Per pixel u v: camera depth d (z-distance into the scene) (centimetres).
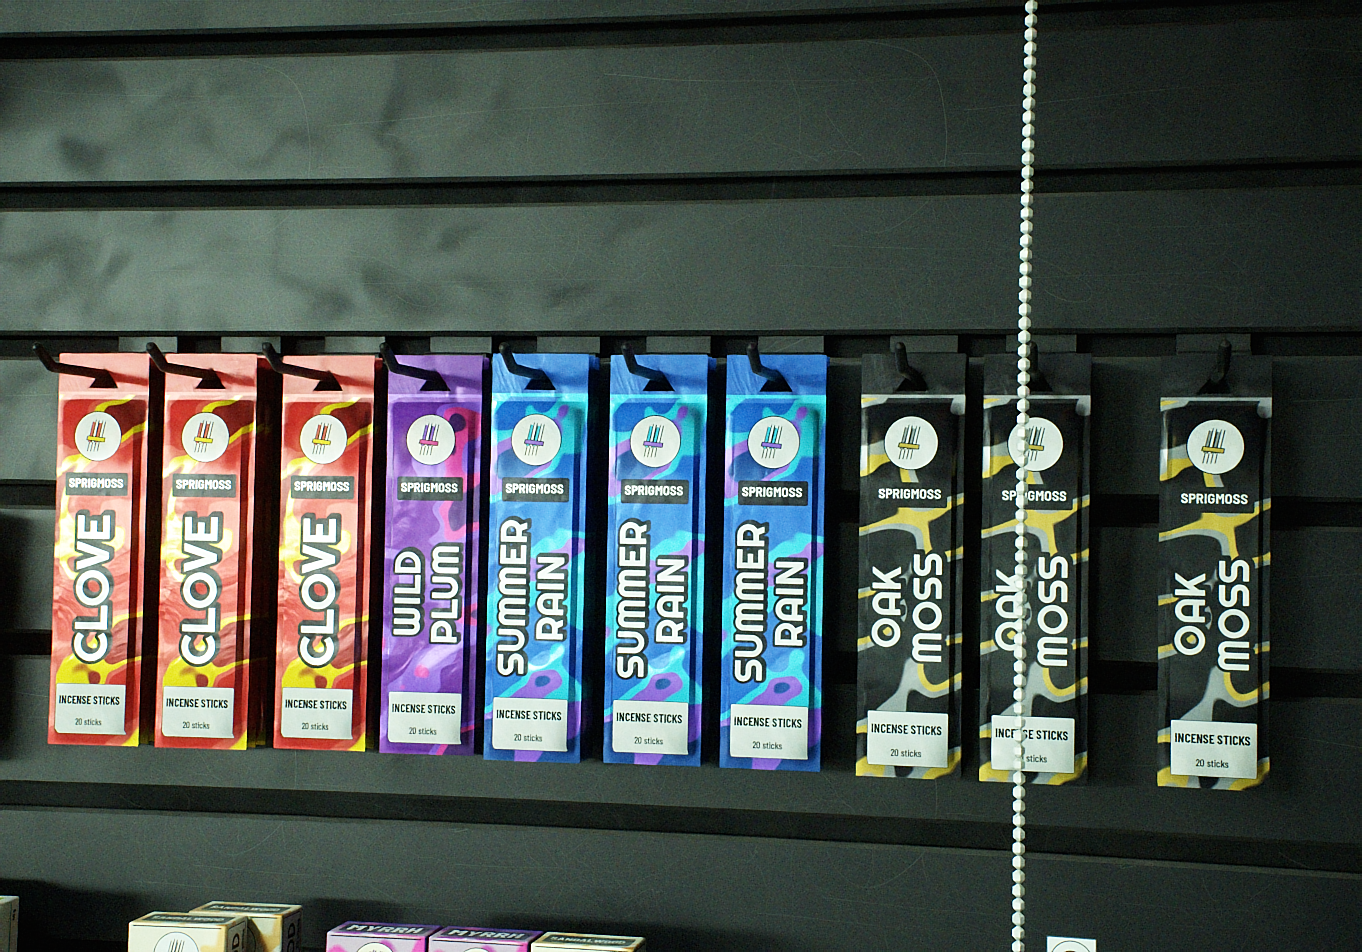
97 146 104.6
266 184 102.9
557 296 99.2
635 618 93.8
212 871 102.2
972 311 94.9
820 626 92.4
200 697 98.0
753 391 93.4
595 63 99.1
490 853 99.2
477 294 100.1
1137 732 92.8
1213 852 93.6
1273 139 92.3
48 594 104.5
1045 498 89.7
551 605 94.0
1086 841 94.8
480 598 97.5
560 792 98.5
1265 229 92.3
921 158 95.6
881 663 90.8
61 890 103.9
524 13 100.0
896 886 95.0
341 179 101.8
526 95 99.9
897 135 95.9
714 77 97.9
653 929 97.4
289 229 102.3
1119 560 93.2
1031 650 89.6
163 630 98.9
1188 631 89.6
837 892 95.5
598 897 98.0
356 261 101.5
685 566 93.3
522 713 94.1
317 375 96.8
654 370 92.7
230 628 97.8
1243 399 89.8
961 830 96.0
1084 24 95.8
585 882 98.1
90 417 99.6
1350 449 91.2
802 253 96.7
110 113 104.5
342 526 97.9
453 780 99.7
